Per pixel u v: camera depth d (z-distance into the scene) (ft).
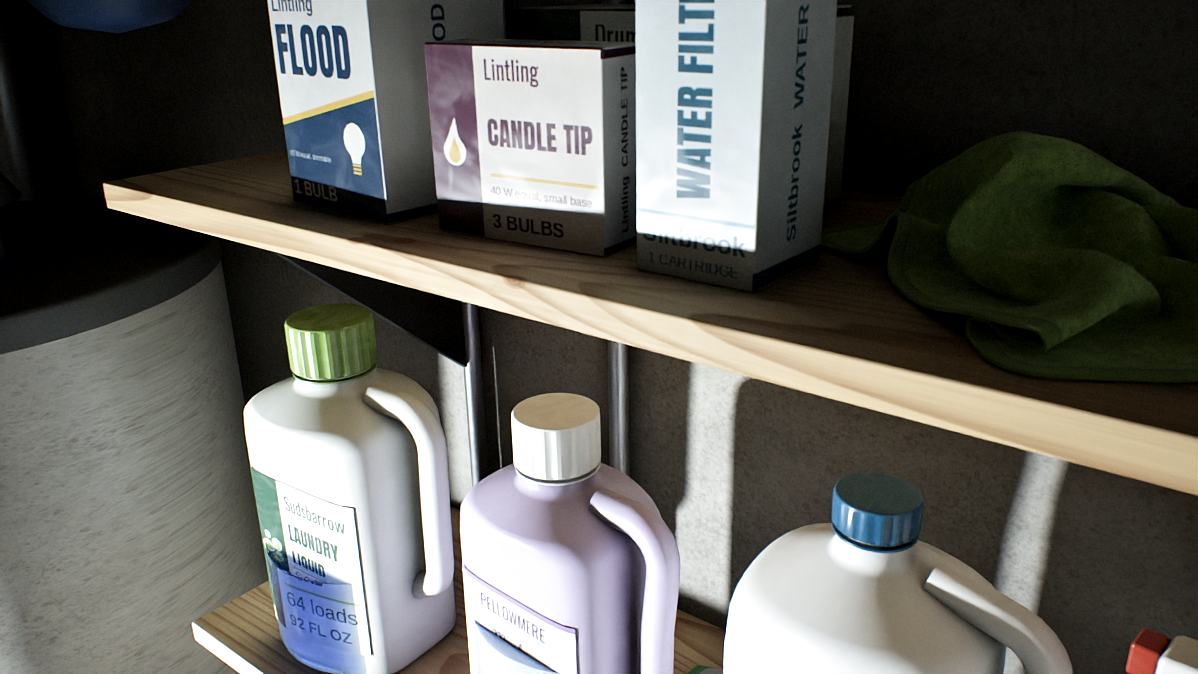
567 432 1.962
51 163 4.677
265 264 3.699
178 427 2.972
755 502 2.530
